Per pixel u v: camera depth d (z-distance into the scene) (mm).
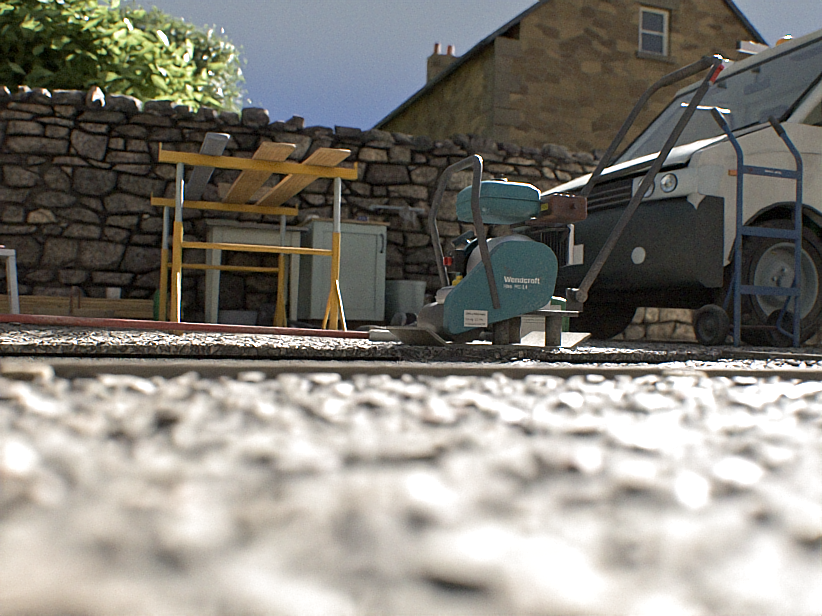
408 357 1950
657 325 7460
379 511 218
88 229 5770
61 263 5728
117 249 5833
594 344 3308
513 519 234
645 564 194
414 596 167
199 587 168
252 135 6250
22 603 137
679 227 3879
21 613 136
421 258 6661
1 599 137
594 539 216
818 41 4744
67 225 5747
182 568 181
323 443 384
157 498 253
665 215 3942
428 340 2180
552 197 2284
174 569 180
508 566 170
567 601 147
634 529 212
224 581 158
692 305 4875
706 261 3844
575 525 230
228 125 6123
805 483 312
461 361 1945
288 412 490
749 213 3948
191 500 240
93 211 5817
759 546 212
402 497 237
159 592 164
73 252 5745
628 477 277
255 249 3166
